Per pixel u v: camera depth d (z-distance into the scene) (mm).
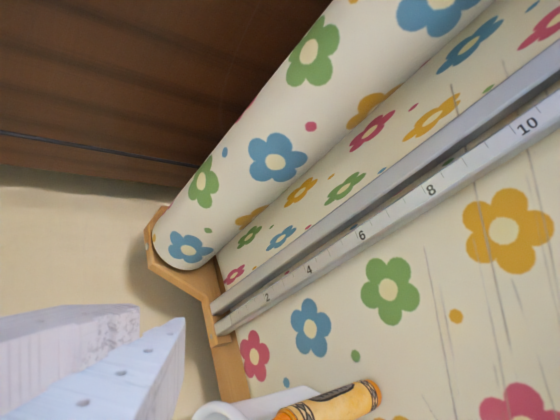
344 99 204
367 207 225
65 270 359
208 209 280
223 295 327
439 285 201
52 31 251
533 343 165
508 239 177
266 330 304
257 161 242
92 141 348
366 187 224
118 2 248
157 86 317
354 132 253
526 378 166
